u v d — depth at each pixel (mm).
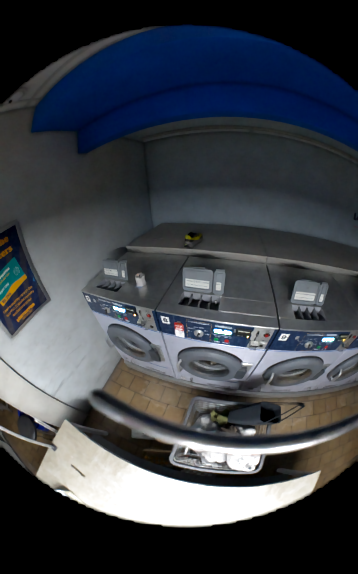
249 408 647
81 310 1212
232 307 839
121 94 416
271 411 679
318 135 681
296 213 1584
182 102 516
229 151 1444
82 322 1222
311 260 1105
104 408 110
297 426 808
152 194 2032
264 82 272
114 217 1498
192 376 1297
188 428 102
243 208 1799
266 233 1691
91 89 259
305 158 1147
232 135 1308
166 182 1884
